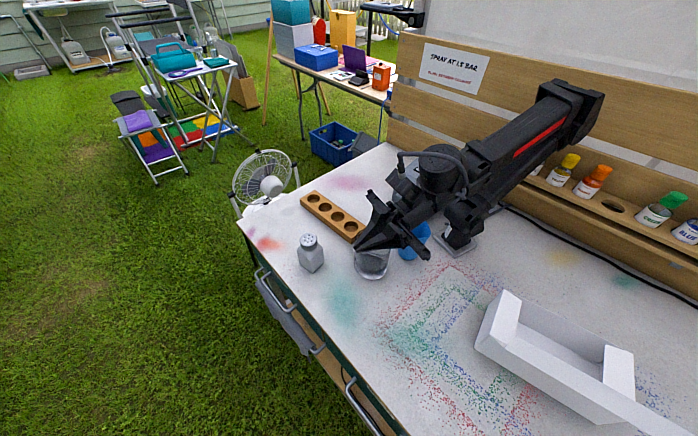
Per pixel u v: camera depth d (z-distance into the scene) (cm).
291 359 116.7
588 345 46.3
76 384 111.1
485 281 59.7
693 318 53.4
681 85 56.2
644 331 51.7
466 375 46.8
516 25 71.7
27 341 123.7
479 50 63.1
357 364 48.1
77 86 352.1
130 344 122.0
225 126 255.4
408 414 43.0
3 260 155.2
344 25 177.7
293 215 74.9
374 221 45.0
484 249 65.9
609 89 50.0
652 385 45.4
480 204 54.5
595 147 72.0
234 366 115.1
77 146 245.4
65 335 125.4
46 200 190.9
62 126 268.8
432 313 54.7
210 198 191.7
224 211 181.4
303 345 67.7
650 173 51.5
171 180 208.2
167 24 460.8
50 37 375.7
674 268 55.9
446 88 73.7
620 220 52.6
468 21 79.7
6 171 218.7
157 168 218.4
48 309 134.7
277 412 103.0
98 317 129.9
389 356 49.0
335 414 103.5
